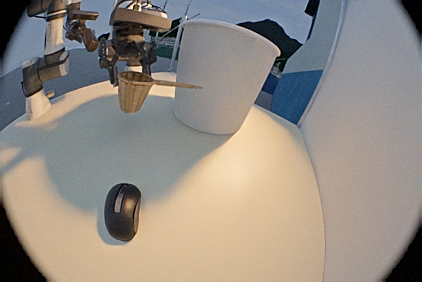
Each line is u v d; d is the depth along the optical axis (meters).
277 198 0.240
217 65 0.259
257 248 0.143
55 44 0.108
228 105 0.320
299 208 0.224
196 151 0.299
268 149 0.394
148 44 0.236
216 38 0.226
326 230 0.165
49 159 0.110
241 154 0.336
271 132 0.508
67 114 0.225
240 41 0.224
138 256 0.093
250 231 0.169
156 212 0.159
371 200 0.092
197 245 0.135
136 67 0.527
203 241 0.142
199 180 0.235
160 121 0.353
